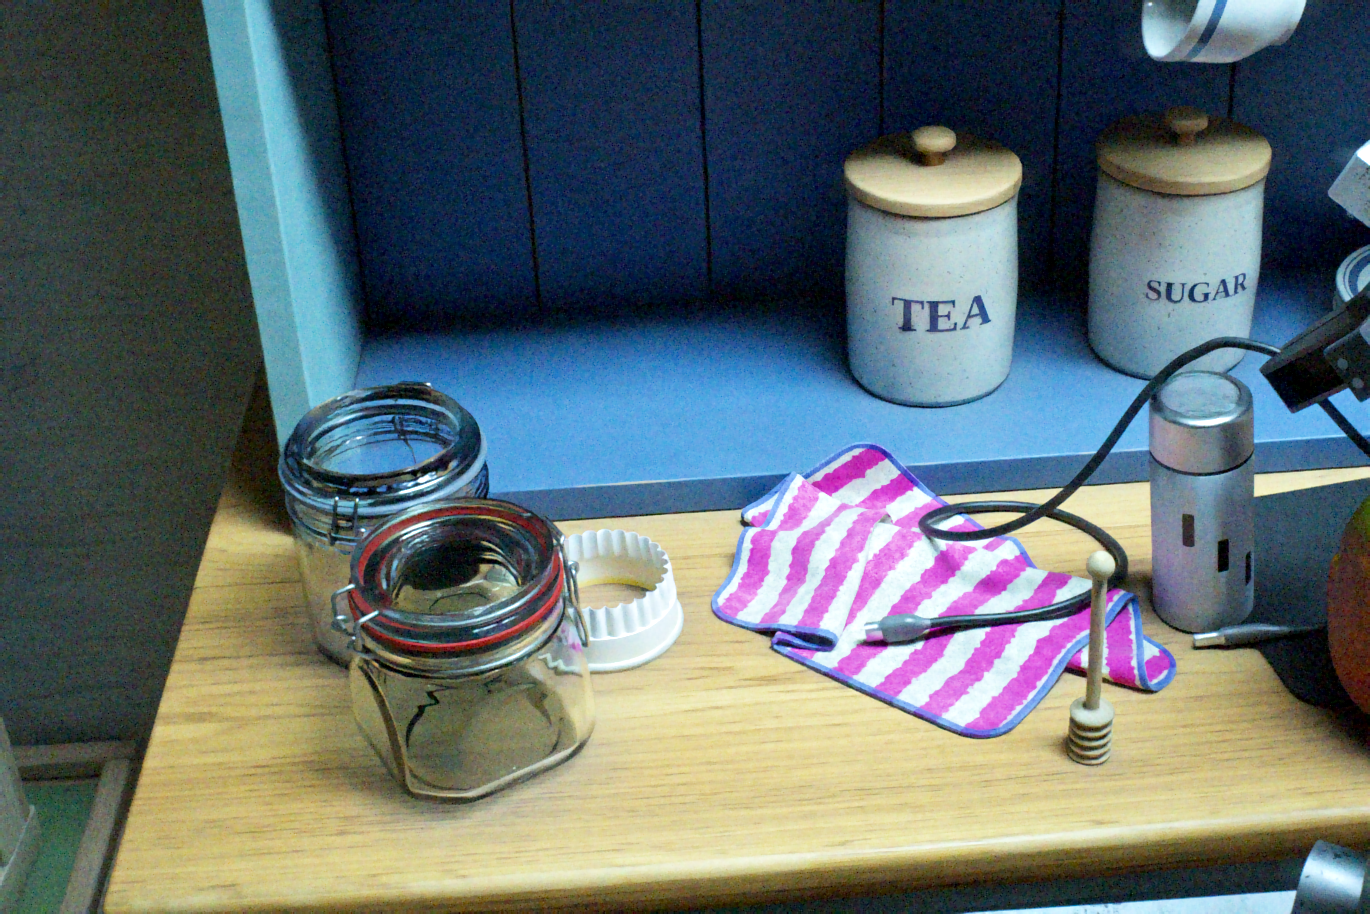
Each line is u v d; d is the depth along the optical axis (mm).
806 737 904
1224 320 1115
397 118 1146
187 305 1206
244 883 825
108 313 1203
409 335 1195
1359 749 891
